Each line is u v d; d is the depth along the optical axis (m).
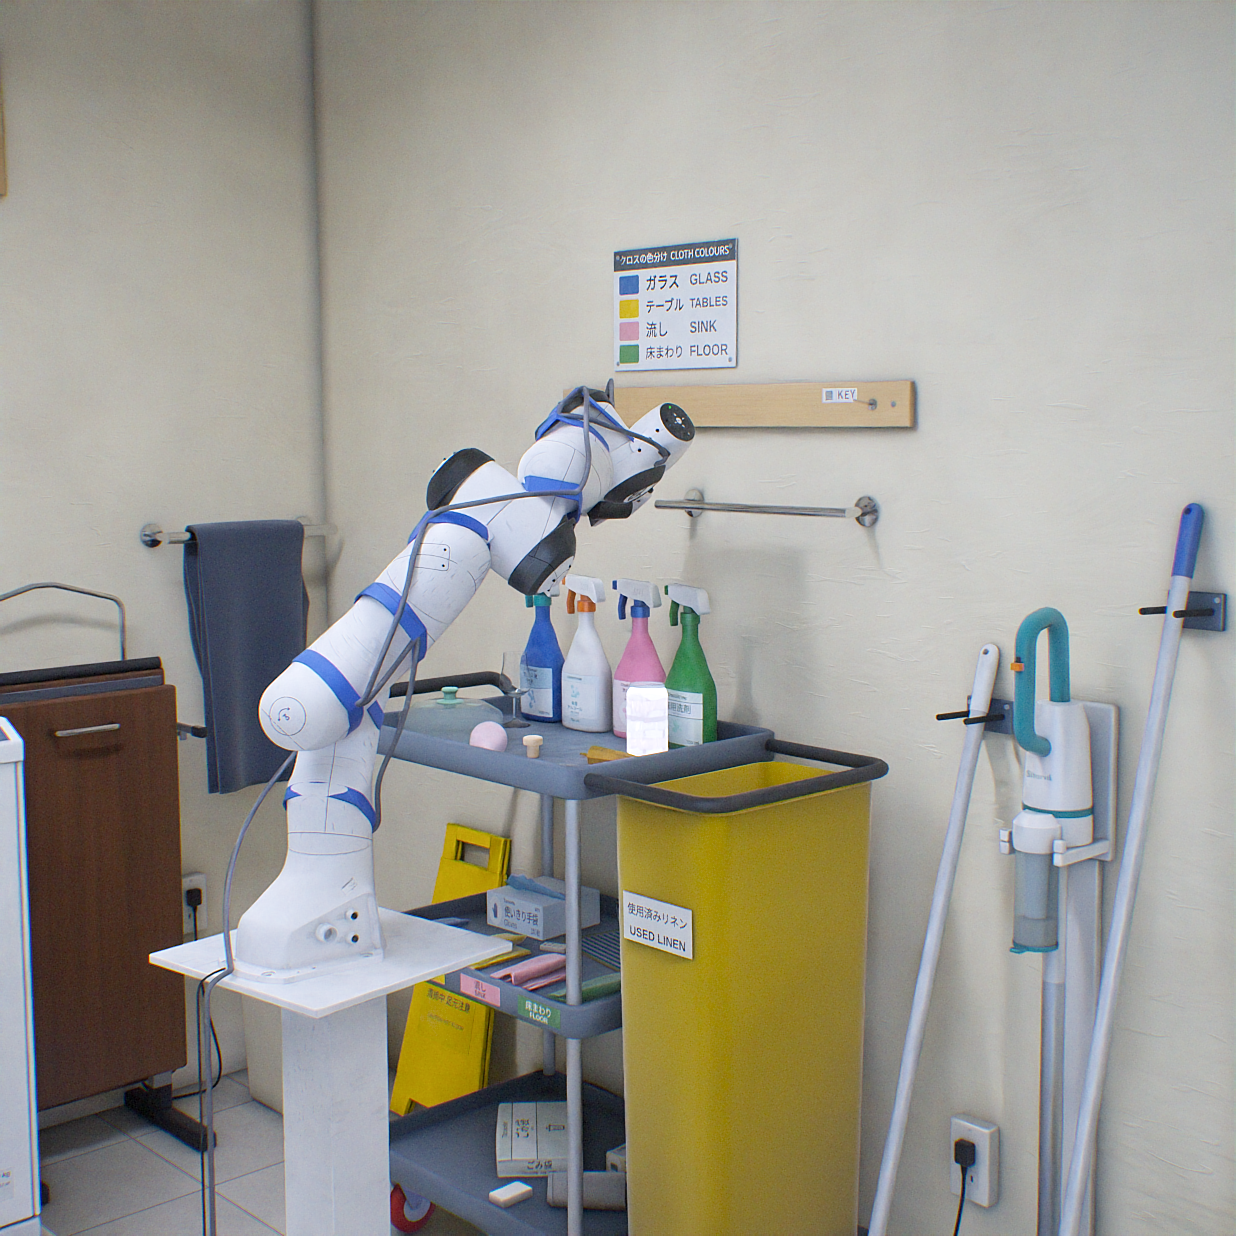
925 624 2.605
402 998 3.725
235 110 3.575
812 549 2.759
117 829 3.304
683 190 2.908
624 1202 2.779
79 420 3.397
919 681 2.622
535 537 2.194
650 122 2.953
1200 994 2.317
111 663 3.317
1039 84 2.387
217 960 2.231
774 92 2.742
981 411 2.500
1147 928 2.368
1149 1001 2.375
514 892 3.064
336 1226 2.253
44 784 3.196
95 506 3.434
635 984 2.492
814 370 2.726
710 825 2.357
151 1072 3.397
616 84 3.008
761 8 2.749
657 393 2.971
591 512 2.750
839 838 2.526
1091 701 2.394
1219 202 2.207
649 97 2.950
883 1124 2.747
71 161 3.344
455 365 3.411
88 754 3.250
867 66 2.602
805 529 2.767
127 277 3.441
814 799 2.478
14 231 3.279
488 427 3.349
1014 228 2.434
